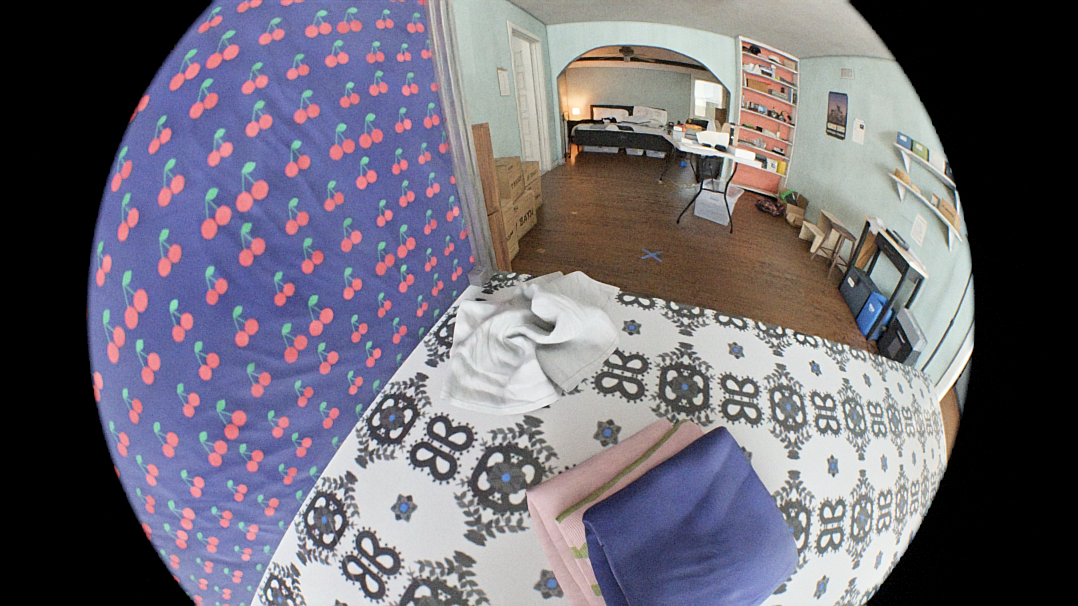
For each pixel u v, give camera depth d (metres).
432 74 0.265
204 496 0.074
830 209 1.602
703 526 0.151
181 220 0.070
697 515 0.160
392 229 0.301
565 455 0.254
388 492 0.228
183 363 0.086
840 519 0.094
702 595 0.102
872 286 0.887
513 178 1.846
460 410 0.305
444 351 0.378
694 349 0.333
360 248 0.264
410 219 0.324
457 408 0.307
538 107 3.190
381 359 0.325
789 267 1.574
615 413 0.283
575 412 0.291
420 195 0.329
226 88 0.058
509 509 0.217
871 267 0.968
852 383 0.214
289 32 0.077
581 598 0.139
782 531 0.117
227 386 0.131
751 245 1.843
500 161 1.816
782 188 2.336
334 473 0.238
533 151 3.660
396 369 0.354
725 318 0.366
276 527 0.151
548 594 0.150
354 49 0.153
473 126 0.693
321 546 0.164
